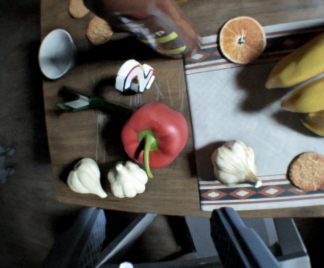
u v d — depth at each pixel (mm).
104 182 373
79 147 382
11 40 1544
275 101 271
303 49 196
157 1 149
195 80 302
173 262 401
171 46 245
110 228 1404
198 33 259
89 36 344
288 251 306
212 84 295
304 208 272
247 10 267
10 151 1599
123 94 341
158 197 342
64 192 409
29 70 1497
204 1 284
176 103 315
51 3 372
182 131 261
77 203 401
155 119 254
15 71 1555
